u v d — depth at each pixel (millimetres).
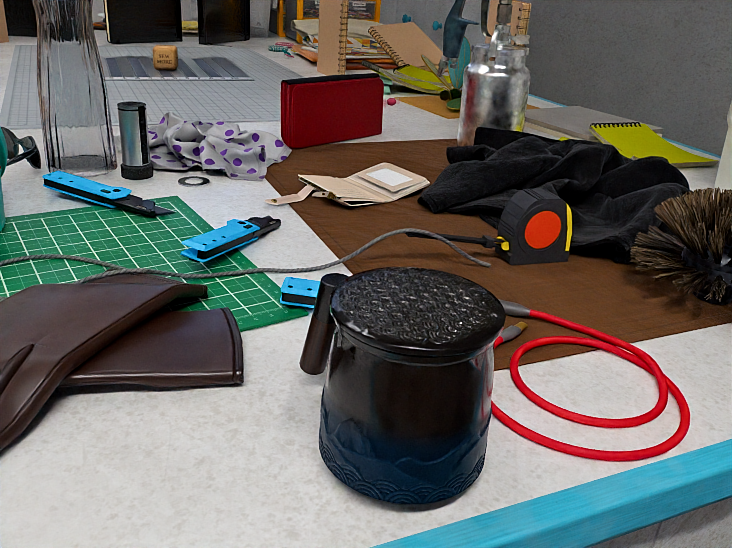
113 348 420
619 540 429
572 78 2158
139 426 383
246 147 917
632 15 1903
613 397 441
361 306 318
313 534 320
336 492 346
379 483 324
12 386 366
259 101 1234
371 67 1402
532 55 2328
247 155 838
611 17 1976
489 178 756
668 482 370
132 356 415
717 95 1683
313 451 374
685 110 1776
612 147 774
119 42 1838
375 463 320
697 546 478
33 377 371
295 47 1836
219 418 395
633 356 480
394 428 310
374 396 309
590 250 673
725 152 873
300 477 354
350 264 603
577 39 2117
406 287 340
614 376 465
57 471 346
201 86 1332
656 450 386
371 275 352
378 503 341
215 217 691
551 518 339
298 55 1866
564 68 2187
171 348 431
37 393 368
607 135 1088
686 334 528
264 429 388
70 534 310
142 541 309
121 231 633
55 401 399
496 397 433
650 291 593
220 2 1943
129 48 1757
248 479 351
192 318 471
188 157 832
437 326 304
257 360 454
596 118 1233
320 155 929
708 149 1726
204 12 1895
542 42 2272
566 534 344
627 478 370
